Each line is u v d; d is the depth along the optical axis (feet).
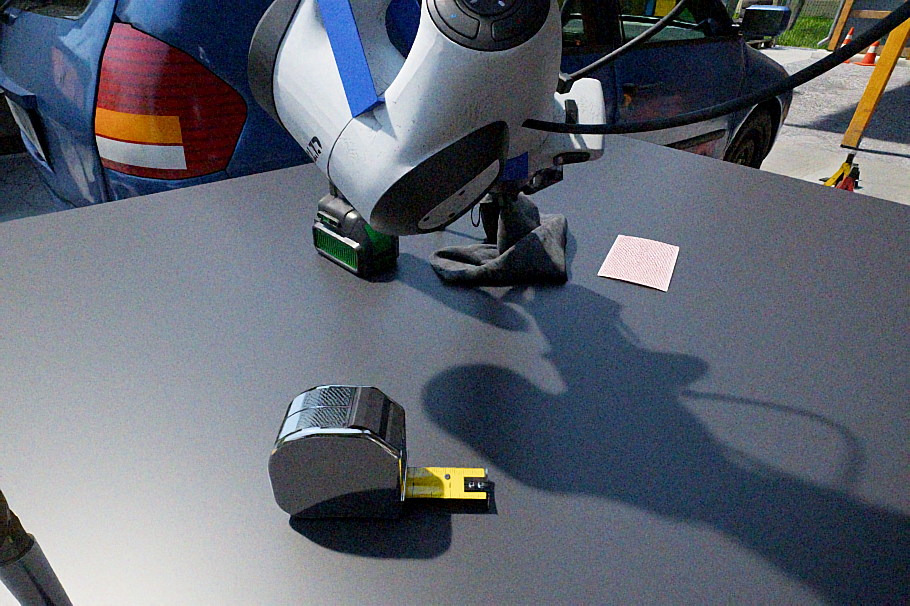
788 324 1.850
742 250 2.347
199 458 1.275
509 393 1.502
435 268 2.106
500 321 1.812
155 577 1.029
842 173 10.837
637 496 1.218
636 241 2.372
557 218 2.255
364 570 1.050
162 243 2.237
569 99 1.402
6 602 0.987
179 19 3.414
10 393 1.448
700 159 3.513
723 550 1.112
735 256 2.294
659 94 6.849
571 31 9.484
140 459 1.268
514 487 1.228
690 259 2.257
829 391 1.554
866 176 12.290
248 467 1.255
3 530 0.791
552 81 1.109
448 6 0.936
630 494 1.222
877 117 17.618
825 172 12.483
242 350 1.634
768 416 1.457
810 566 1.090
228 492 1.195
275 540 1.099
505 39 0.930
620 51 1.274
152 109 3.473
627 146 3.739
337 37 1.045
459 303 1.903
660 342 1.736
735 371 1.619
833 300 1.999
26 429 1.341
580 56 5.816
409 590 1.019
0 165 11.167
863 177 12.223
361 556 1.074
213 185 2.838
